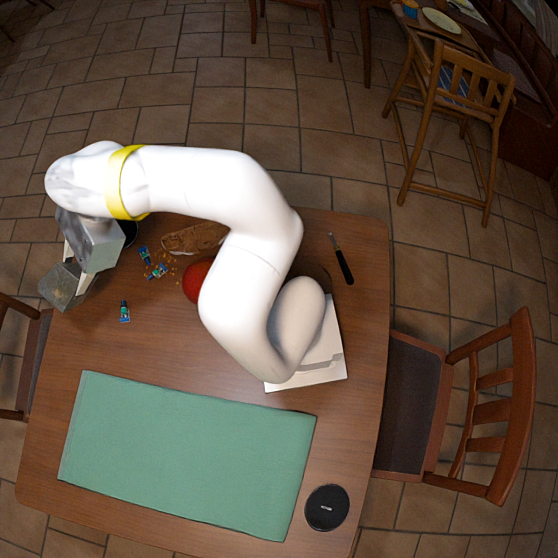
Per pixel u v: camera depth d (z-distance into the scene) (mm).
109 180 459
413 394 951
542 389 1002
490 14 671
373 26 1589
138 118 2078
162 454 929
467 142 1299
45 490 1028
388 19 1542
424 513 1204
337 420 799
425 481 887
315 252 883
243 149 1805
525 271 1111
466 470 1153
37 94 2444
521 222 1127
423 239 1392
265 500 811
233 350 508
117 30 2333
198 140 1907
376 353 788
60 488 1014
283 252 444
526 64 611
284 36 1829
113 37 2327
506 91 561
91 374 1033
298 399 843
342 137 1612
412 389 955
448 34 728
